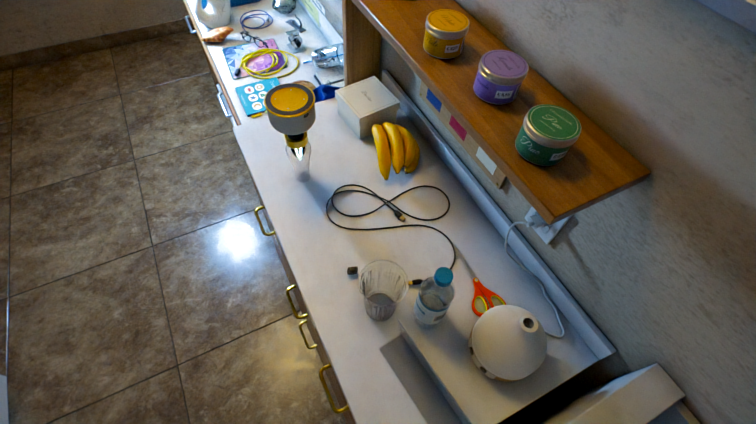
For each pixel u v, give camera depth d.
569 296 0.837
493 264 0.931
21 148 2.264
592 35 0.592
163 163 2.237
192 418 1.514
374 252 0.938
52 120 2.401
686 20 0.476
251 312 1.760
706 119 0.494
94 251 1.906
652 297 0.661
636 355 0.739
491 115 0.637
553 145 0.538
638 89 0.558
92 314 1.730
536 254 0.893
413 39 0.753
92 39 2.748
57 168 2.190
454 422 0.737
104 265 1.866
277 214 0.991
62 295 1.775
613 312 0.753
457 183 1.068
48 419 1.495
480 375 0.787
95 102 2.506
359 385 0.768
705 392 0.634
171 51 2.839
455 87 0.675
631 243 0.661
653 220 0.609
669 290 0.627
